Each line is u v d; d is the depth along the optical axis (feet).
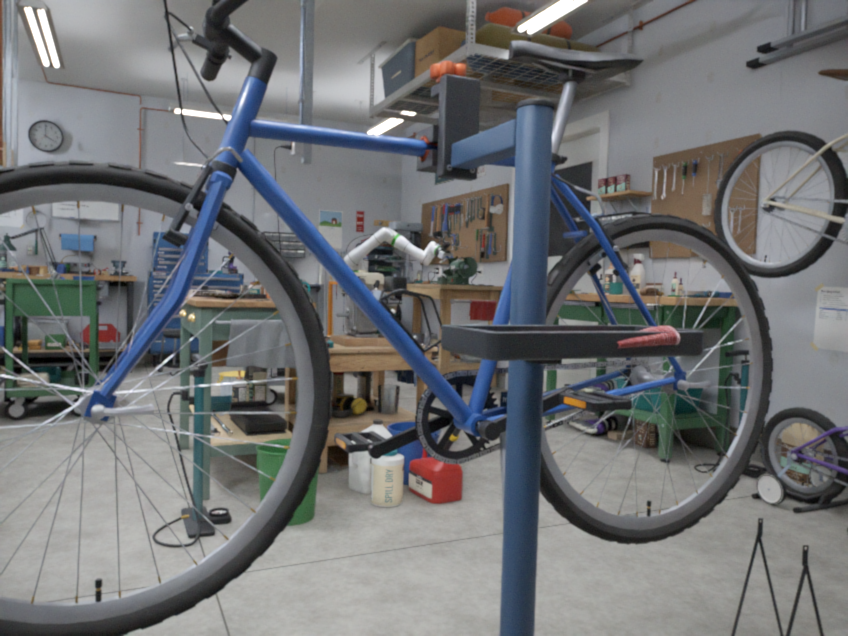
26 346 15.152
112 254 22.148
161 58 18.516
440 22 15.453
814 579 6.809
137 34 16.746
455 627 5.648
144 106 22.317
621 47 14.851
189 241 3.415
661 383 4.346
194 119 22.993
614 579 6.677
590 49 14.100
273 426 9.354
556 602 6.151
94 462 10.376
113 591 6.126
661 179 13.626
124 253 22.295
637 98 14.388
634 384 4.746
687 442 12.921
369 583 6.436
